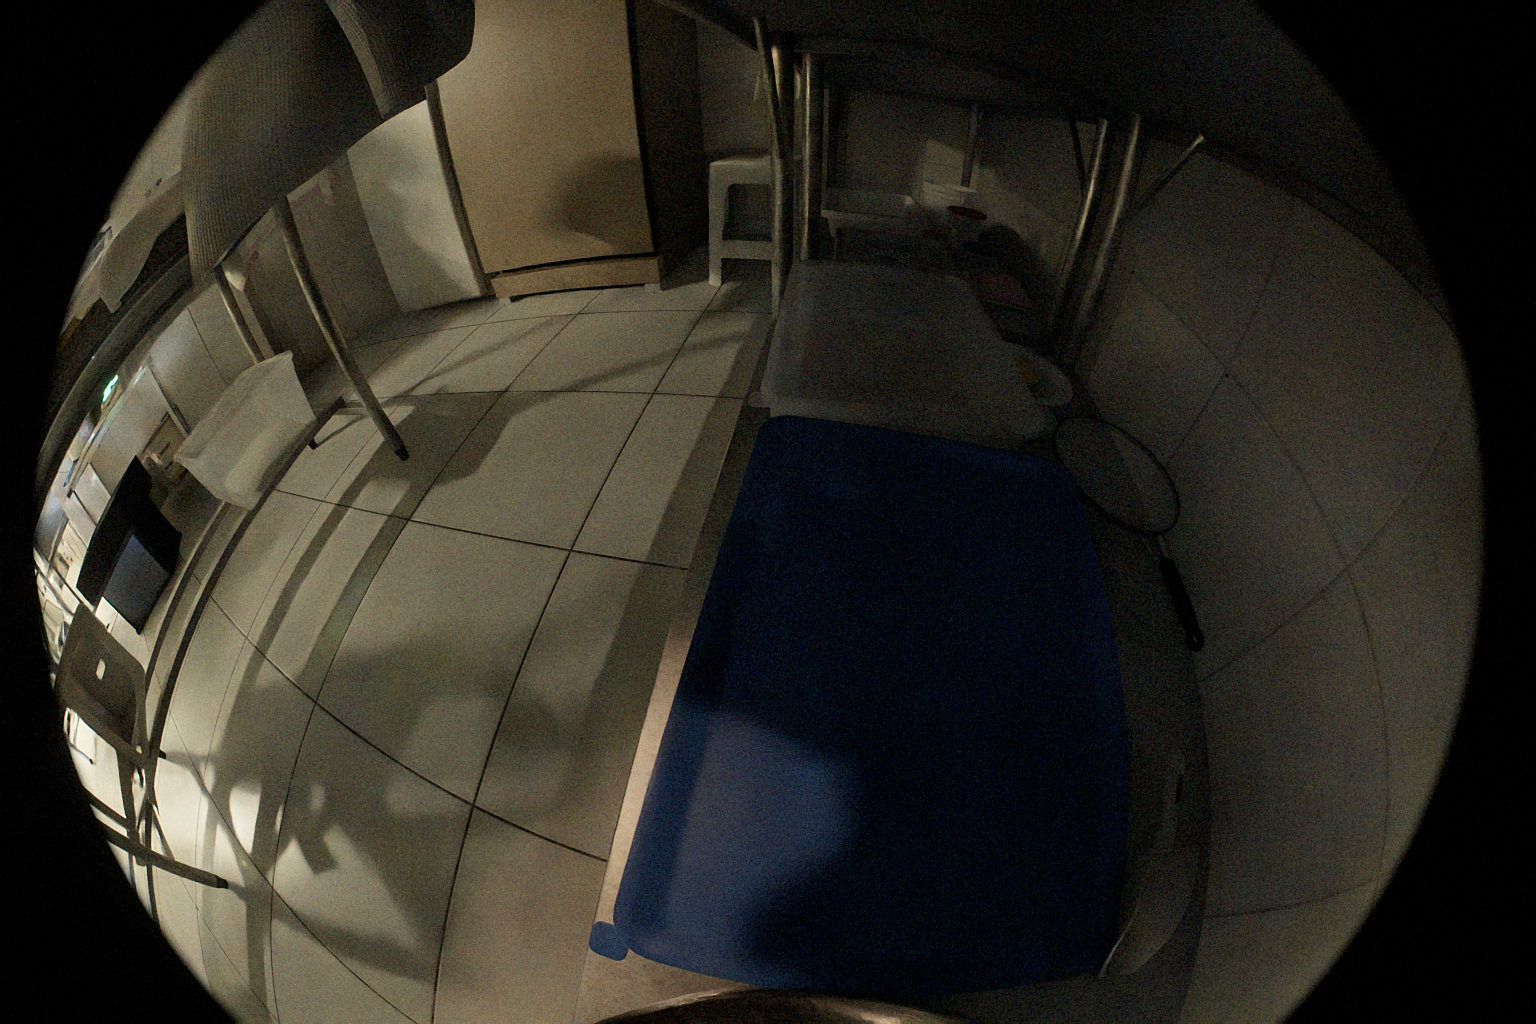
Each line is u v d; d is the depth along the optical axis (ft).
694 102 3.888
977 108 3.412
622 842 0.976
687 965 0.483
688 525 2.475
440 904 1.151
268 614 2.011
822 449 1.223
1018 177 3.172
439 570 2.300
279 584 2.188
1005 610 0.901
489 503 2.625
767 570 0.987
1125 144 1.186
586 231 3.911
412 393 3.642
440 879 1.234
